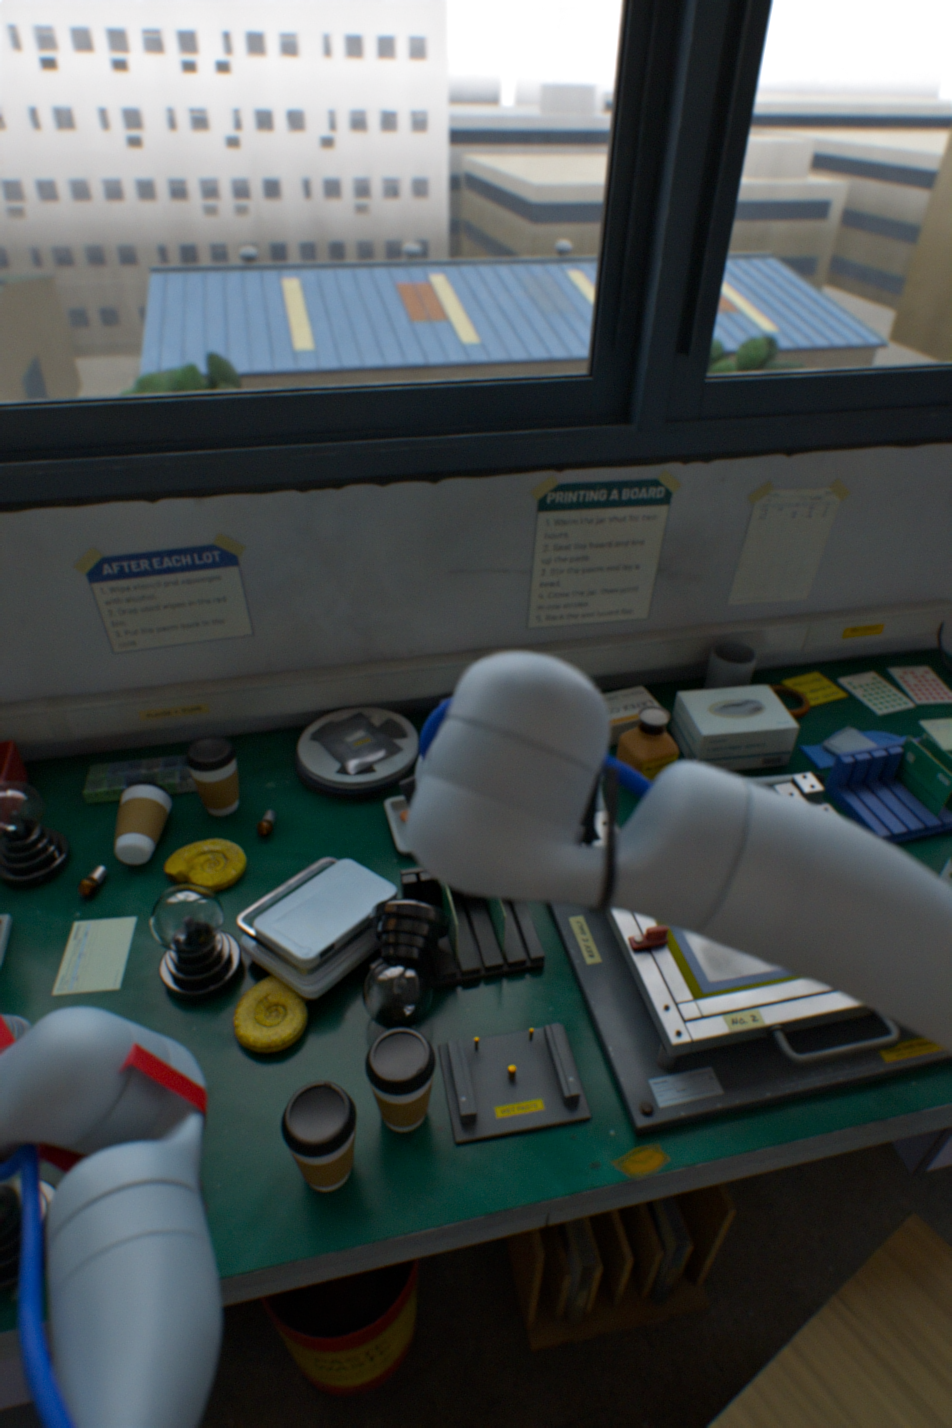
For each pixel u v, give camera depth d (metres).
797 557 1.390
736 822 0.332
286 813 1.194
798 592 1.435
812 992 0.890
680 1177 0.829
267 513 1.142
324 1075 0.886
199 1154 0.447
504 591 1.303
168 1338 0.342
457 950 0.964
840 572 1.432
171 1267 0.367
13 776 1.180
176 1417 0.324
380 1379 1.282
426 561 1.241
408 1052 0.794
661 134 1.020
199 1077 0.493
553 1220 0.825
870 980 0.334
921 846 1.168
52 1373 0.329
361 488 1.151
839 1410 0.807
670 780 0.351
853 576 1.444
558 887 0.331
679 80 0.963
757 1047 0.904
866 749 1.222
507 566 1.277
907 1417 0.804
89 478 1.063
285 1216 0.777
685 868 0.330
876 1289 0.888
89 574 1.135
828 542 1.388
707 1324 1.372
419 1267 1.428
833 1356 0.841
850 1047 0.847
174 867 1.086
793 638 1.456
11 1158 0.455
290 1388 1.294
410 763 1.244
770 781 1.247
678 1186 0.845
